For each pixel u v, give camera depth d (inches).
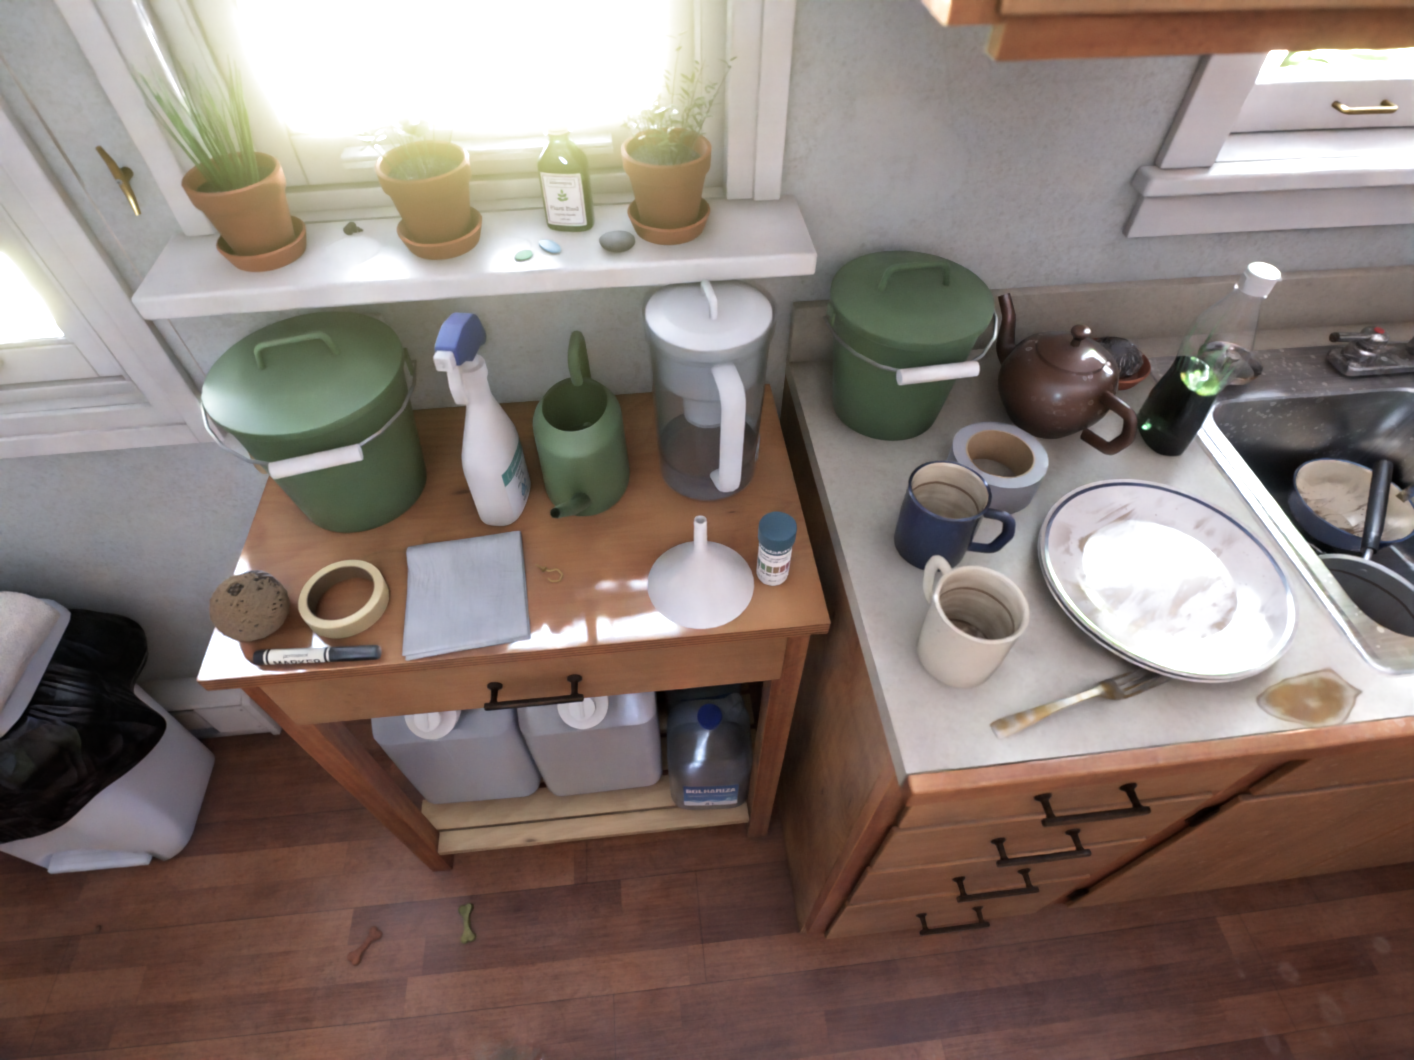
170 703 60.67
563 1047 50.94
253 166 29.20
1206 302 41.33
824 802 42.06
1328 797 36.66
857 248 37.41
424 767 50.70
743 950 54.68
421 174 29.99
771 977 53.56
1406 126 38.48
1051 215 37.07
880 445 37.47
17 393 39.68
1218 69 31.71
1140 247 39.04
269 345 31.13
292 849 59.31
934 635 27.64
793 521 32.29
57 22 26.66
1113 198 36.68
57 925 55.73
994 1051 50.61
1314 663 29.52
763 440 40.53
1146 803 33.90
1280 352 41.86
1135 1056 50.31
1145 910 56.12
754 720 66.18
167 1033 51.39
